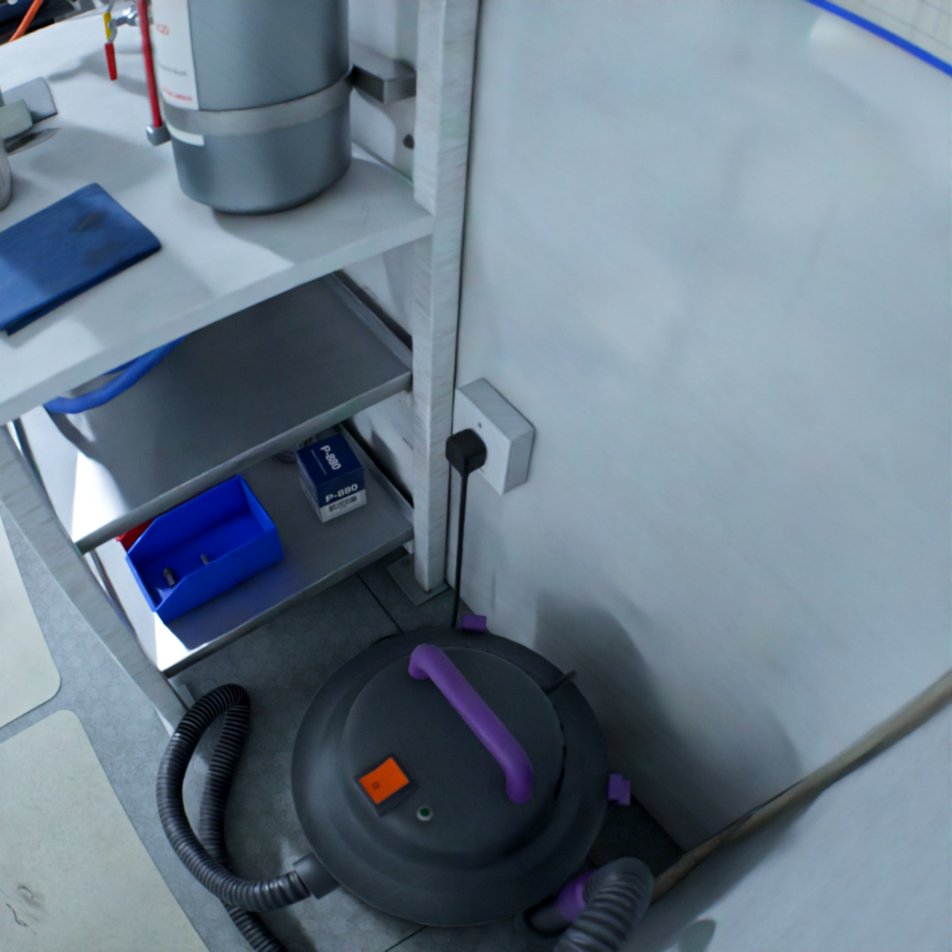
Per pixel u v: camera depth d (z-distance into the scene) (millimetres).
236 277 546
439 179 584
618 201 485
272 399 789
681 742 767
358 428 1128
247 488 991
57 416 756
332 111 547
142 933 770
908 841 277
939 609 413
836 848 381
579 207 518
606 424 620
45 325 506
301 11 456
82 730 931
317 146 556
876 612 461
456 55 502
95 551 996
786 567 518
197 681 1001
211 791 876
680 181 433
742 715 649
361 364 829
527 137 523
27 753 896
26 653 990
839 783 572
